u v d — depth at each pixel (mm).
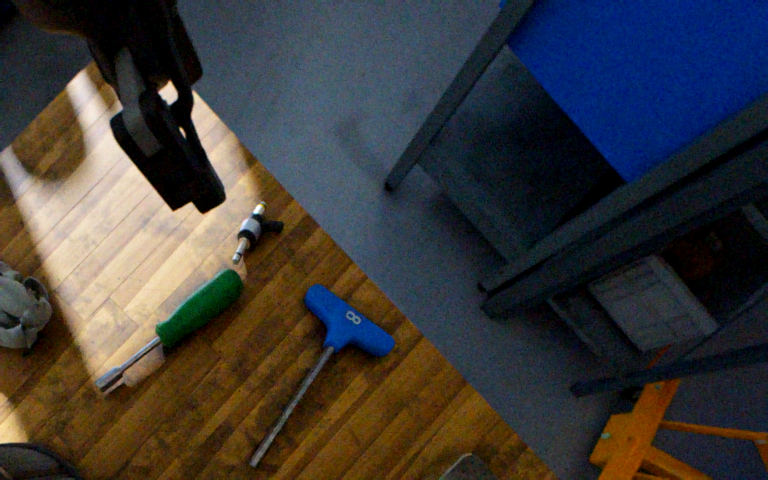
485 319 1254
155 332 344
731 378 1302
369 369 369
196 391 361
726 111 687
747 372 1304
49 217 350
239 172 357
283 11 1191
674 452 1301
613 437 1210
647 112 754
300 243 362
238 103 1193
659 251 932
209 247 358
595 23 720
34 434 355
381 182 1223
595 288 1084
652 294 997
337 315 347
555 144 1053
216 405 363
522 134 1047
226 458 365
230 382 363
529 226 1057
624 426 1194
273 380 364
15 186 347
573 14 731
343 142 1213
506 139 1046
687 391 1296
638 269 982
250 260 360
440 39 1217
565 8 732
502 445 378
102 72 170
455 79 889
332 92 1206
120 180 352
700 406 1300
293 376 365
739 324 1297
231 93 1191
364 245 1227
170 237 356
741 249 1054
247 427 365
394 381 370
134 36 145
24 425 355
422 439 373
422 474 375
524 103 1045
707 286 1104
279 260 361
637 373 1095
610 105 782
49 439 356
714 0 618
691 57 672
